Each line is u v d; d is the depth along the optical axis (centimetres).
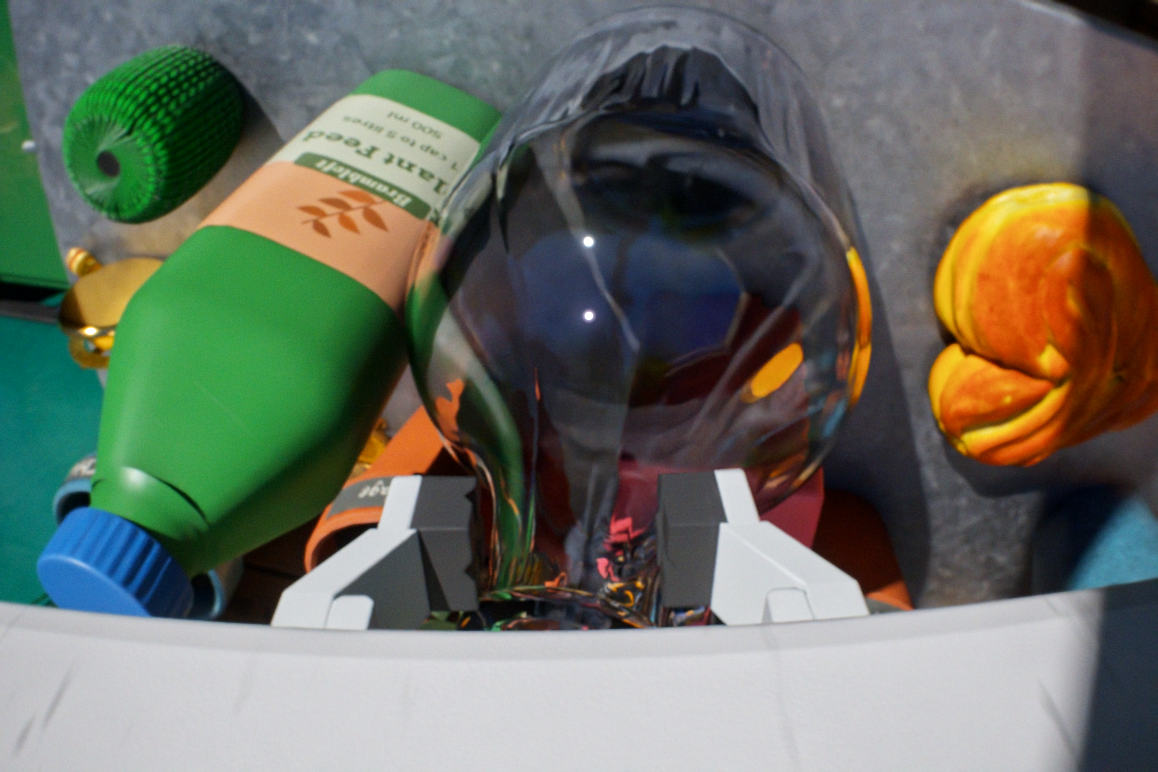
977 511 44.6
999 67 28.8
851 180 33.7
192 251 21.4
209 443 18.7
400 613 12.7
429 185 27.8
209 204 40.1
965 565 47.7
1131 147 29.2
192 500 18.2
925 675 8.5
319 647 9.2
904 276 36.1
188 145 31.5
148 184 31.4
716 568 13.1
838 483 45.1
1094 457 40.4
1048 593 39.4
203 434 18.7
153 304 19.6
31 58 35.3
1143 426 38.4
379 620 12.2
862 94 31.0
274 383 19.8
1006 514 44.4
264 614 49.6
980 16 27.6
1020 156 31.0
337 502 37.6
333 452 21.1
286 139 37.0
